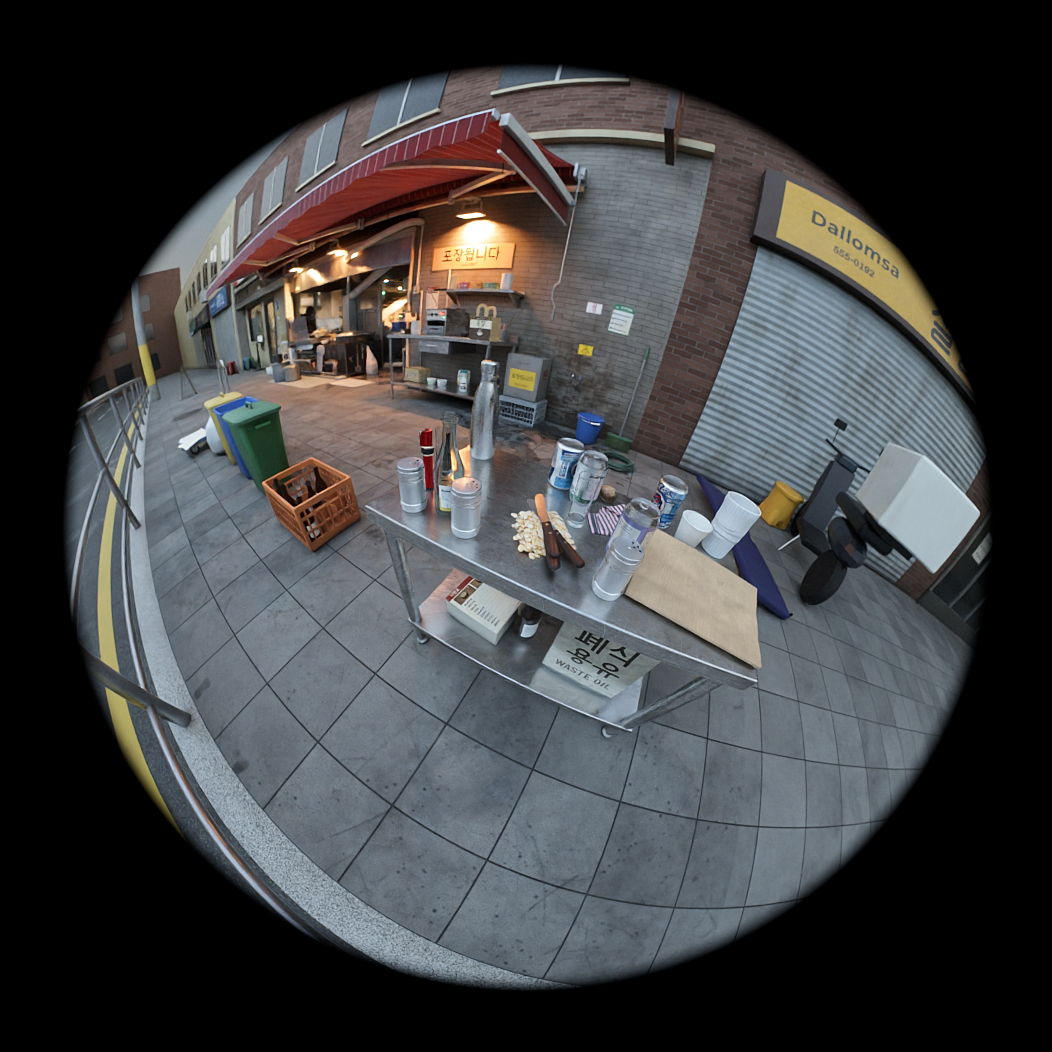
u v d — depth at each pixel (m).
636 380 2.436
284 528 1.150
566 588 0.419
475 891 0.323
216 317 5.149
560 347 2.556
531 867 0.394
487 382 0.589
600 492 0.632
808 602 1.264
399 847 0.381
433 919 0.237
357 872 0.290
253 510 1.192
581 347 2.471
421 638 0.870
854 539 0.987
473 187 1.445
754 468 2.305
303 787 0.420
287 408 2.608
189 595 0.693
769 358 1.705
